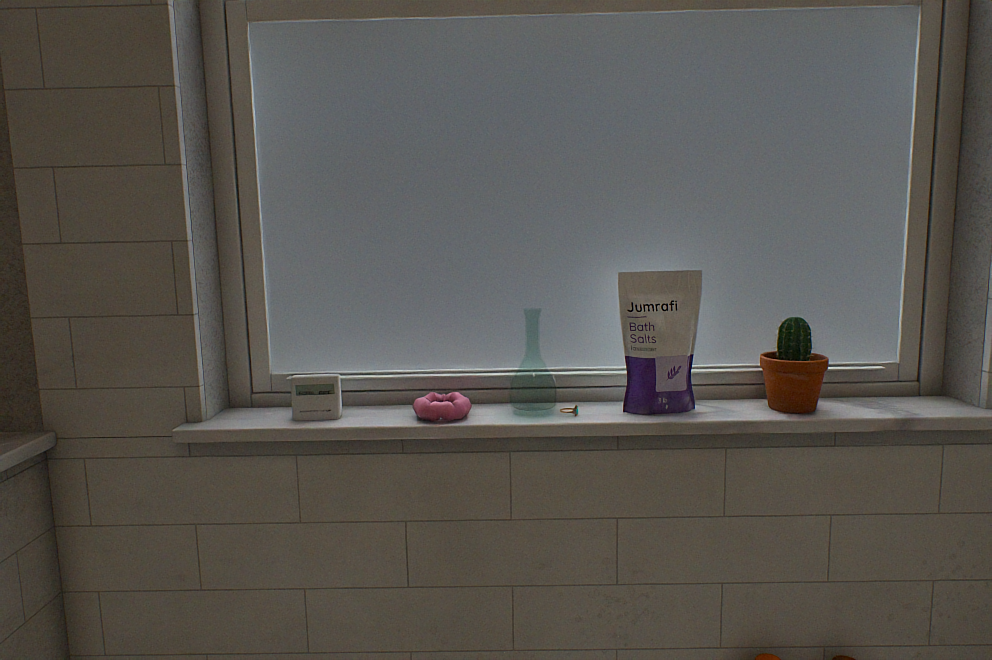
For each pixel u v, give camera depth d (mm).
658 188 1064
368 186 1069
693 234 1073
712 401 1071
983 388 1000
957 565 1030
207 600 1051
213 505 1030
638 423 969
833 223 1068
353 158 1063
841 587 1037
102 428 1015
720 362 1101
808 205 1065
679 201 1066
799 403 987
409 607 1049
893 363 1091
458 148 1059
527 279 1086
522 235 1076
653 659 1057
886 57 1033
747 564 1033
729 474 1014
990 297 982
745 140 1052
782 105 1044
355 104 1052
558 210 1070
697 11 1025
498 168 1063
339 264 1086
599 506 1023
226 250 1074
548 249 1079
